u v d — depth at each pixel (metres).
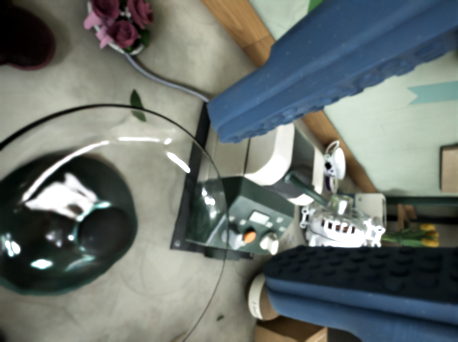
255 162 0.315
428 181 1.019
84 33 0.269
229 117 0.053
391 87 0.542
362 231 0.563
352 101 0.611
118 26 0.273
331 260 0.054
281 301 0.055
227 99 0.052
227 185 0.333
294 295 0.052
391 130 0.704
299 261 0.059
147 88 0.326
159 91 0.340
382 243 1.797
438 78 0.495
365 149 0.843
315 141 0.797
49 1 0.245
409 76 0.503
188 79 0.383
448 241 1.574
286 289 0.054
